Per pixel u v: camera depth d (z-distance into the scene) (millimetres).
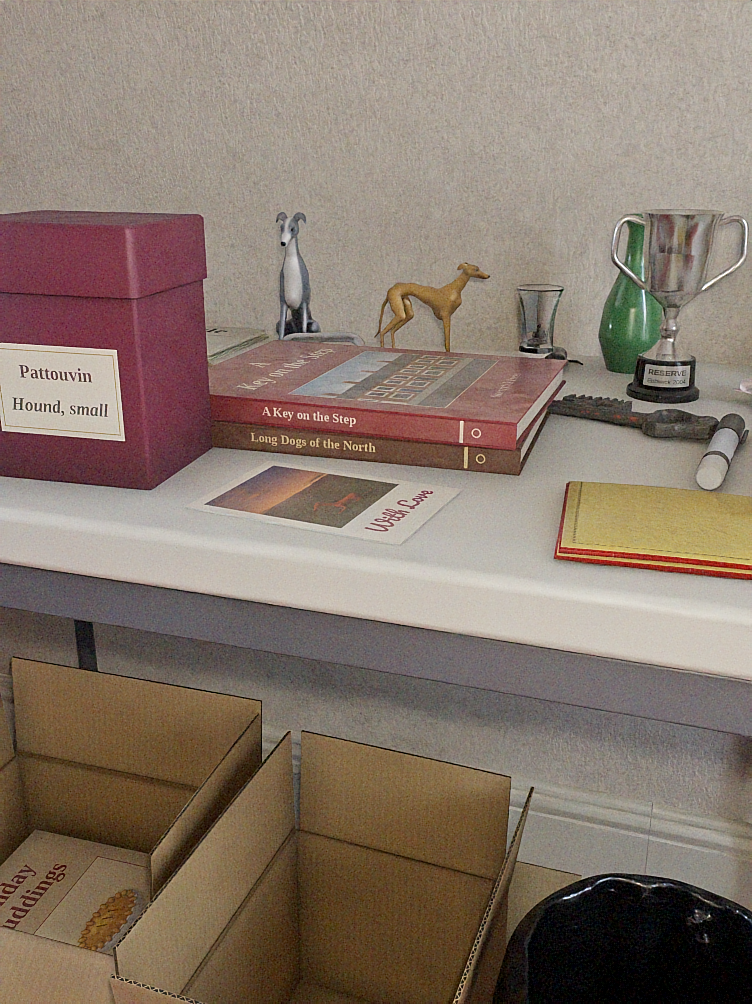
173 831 894
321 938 1152
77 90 1192
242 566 568
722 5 948
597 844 1282
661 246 828
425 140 1078
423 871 1065
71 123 1209
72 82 1190
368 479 666
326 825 1097
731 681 502
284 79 1106
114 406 631
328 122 1106
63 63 1186
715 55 963
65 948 916
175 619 607
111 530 592
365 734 1370
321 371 805
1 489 649
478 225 1089
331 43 1077
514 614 521
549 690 538
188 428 693
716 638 489
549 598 511
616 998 898
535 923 828
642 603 497
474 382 768
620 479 670
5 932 935
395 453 698
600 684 527
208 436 727
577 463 703
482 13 1018
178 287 658
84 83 1186
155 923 837
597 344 1090
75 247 597
